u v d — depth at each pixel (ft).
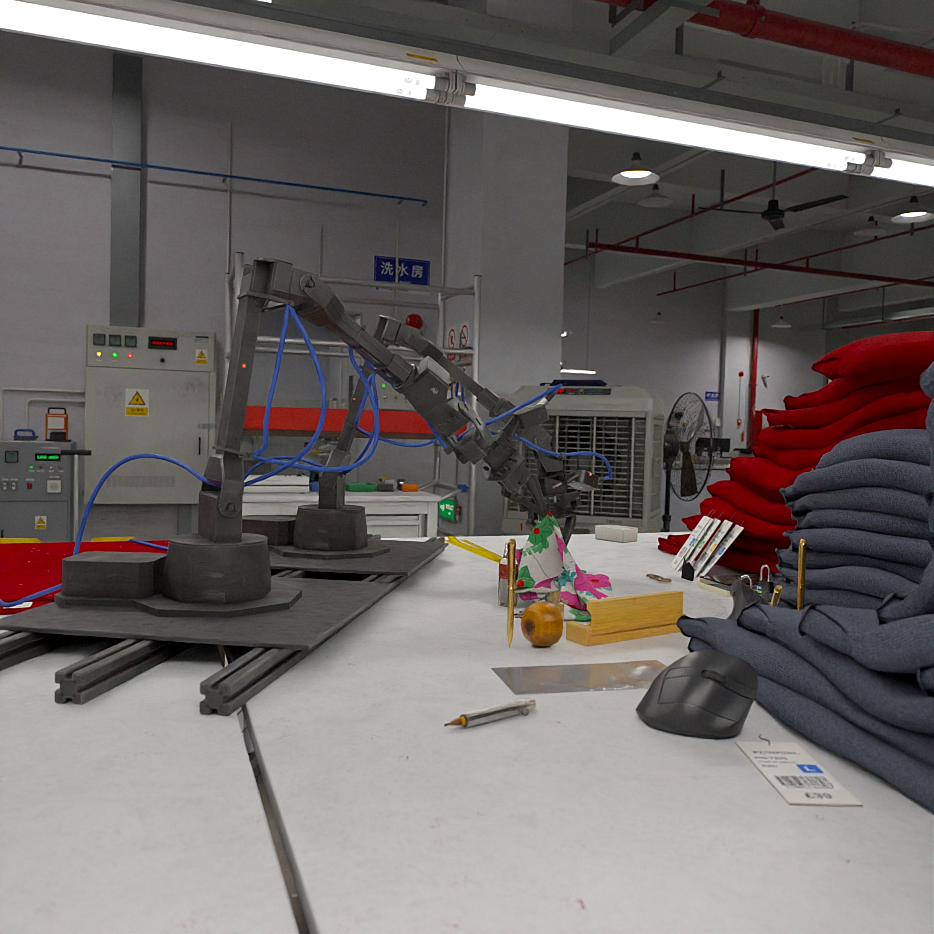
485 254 17.970
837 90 19.991
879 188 34.241
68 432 20.825
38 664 3.062
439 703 2.753
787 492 4.260
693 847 1.837
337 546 5.032
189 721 2.523
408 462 23.881
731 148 7.416
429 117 23.660
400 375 3.999
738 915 1.581
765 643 2.959
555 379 18.667
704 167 33.273
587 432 16.736
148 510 21.544
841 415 4.687
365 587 4.069
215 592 3.468
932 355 3.872
